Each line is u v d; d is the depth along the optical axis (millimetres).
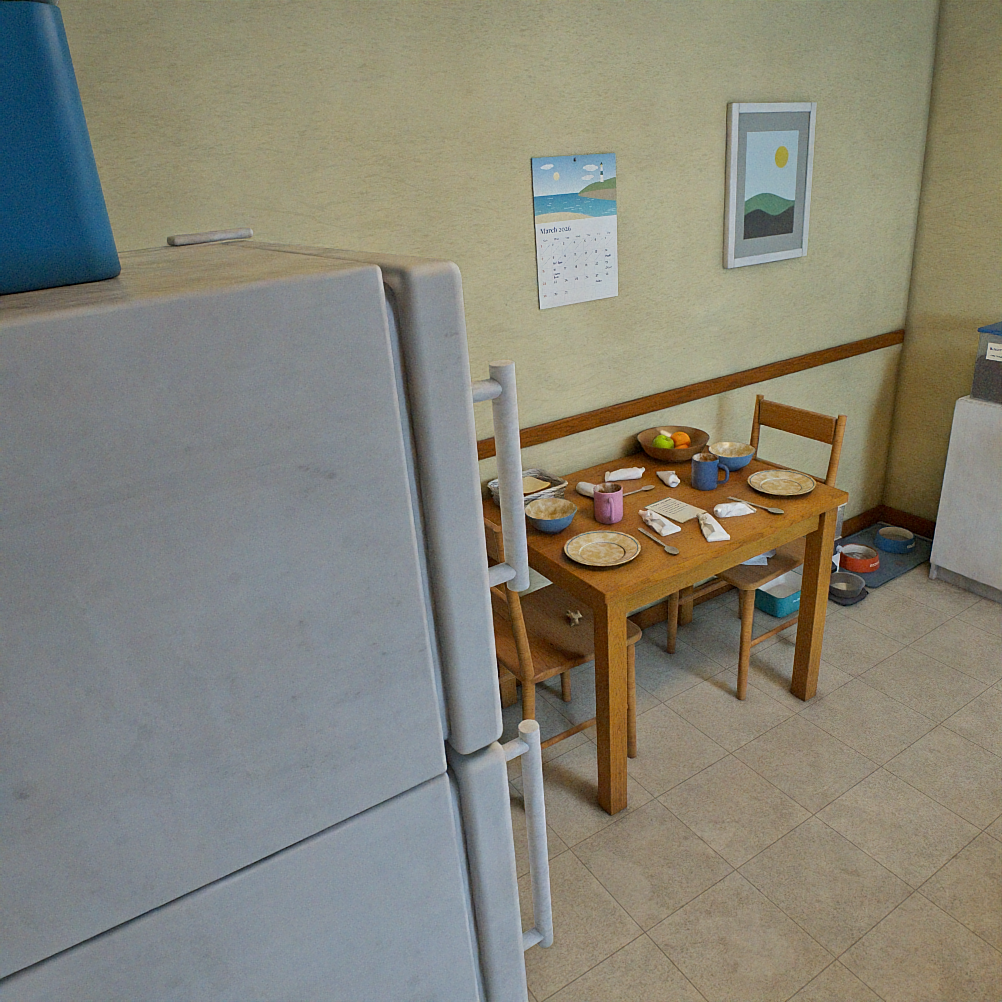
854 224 2894
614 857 1970
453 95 1920
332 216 1855
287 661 566
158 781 539
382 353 532
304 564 549
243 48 1639
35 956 528
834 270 2912
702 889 1859
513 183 2085
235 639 538
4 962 517
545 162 2111
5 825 489
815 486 2262
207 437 485
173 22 1554
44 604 463
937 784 2101
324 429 526
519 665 1972
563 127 2113
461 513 609
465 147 1980
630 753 2293
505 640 2137
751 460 2493
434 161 1948
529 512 2136
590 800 2159
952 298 3061
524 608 2287
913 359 3279
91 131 1539
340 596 573
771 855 1934
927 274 3124
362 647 597
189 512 494
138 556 485
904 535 3426
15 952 519
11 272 532
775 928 1744
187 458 483
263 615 544
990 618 2817
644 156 2286
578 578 1869
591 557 1946
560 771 2274
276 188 1766
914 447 3387
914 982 1593
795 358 2923
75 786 507
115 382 447
